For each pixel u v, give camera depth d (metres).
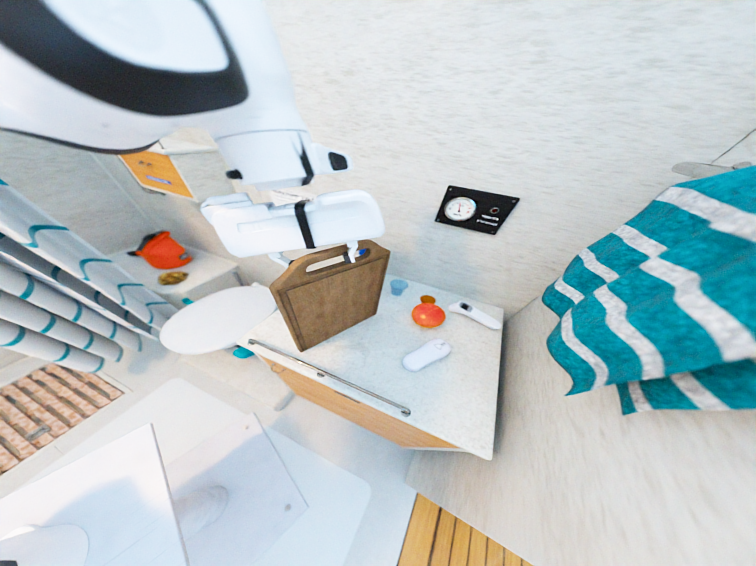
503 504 0.354
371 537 0.731
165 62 0.116
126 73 0.109
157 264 1.079
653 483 0.205
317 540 0.714
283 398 0.975
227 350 1.127
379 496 0.811
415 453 0.902
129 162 0.669
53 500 0.376
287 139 0.191
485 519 0.373
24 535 0.328
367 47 0.370
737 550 0.150
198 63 0.126
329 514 0.762
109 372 1.067
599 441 0.268
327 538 0.719
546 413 0.367
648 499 0.203
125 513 0.372
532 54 0.310
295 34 0.394
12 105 0.141
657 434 0.221
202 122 0.172
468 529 0.767
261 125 0.177
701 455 0.187
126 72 0.109
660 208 0.254
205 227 1.048
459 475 0.516
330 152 0.237
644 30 0.265
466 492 0.459
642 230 0.259
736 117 0.284
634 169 0.354
